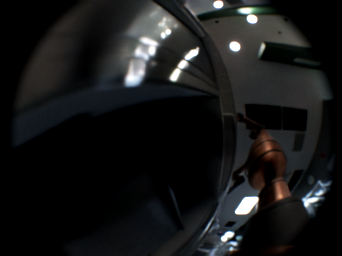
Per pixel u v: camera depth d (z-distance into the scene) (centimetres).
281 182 12.9
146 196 11.8
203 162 48.3
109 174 14.2
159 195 13.4
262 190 22.5
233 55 119.7
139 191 11.7
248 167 49.8
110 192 9.7
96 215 5.2
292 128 63.9
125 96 10.0
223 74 29.4
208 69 22.4
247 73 121.1
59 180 7.3
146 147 74.9
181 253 12.4
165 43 7.6
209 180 48.9
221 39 109.9
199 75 15.8
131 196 10.6
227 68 147.9
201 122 43.0
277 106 92.2
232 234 208.7
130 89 8.0
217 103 32.6
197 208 41.8
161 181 14.1
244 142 178.5
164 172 71.3
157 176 14.3
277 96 83.8
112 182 11.9
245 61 108.1
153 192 12.8
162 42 7.2
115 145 65.1
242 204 197.9
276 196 10.2
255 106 138.2
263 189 22.1
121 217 7.6
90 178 12.3
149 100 18.9
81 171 14.6
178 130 52.0
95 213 5.4
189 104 43.7
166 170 68.9
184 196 54.5
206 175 49.2
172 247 16.1
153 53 6.7
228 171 40.4
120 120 68.4
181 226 19.4
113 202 8.5
